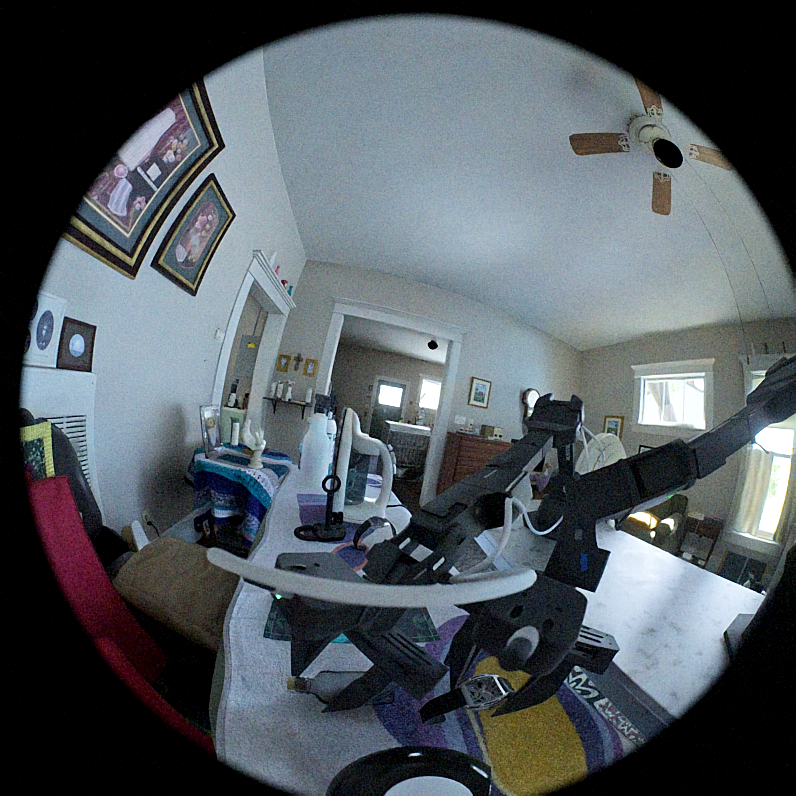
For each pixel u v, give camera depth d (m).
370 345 6.199
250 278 1.275
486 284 2.415
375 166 1.000
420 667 0.093
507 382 3.039
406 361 6.802
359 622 0.091
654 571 0.247
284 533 0.376
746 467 0.613
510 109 0.412
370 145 0.805
